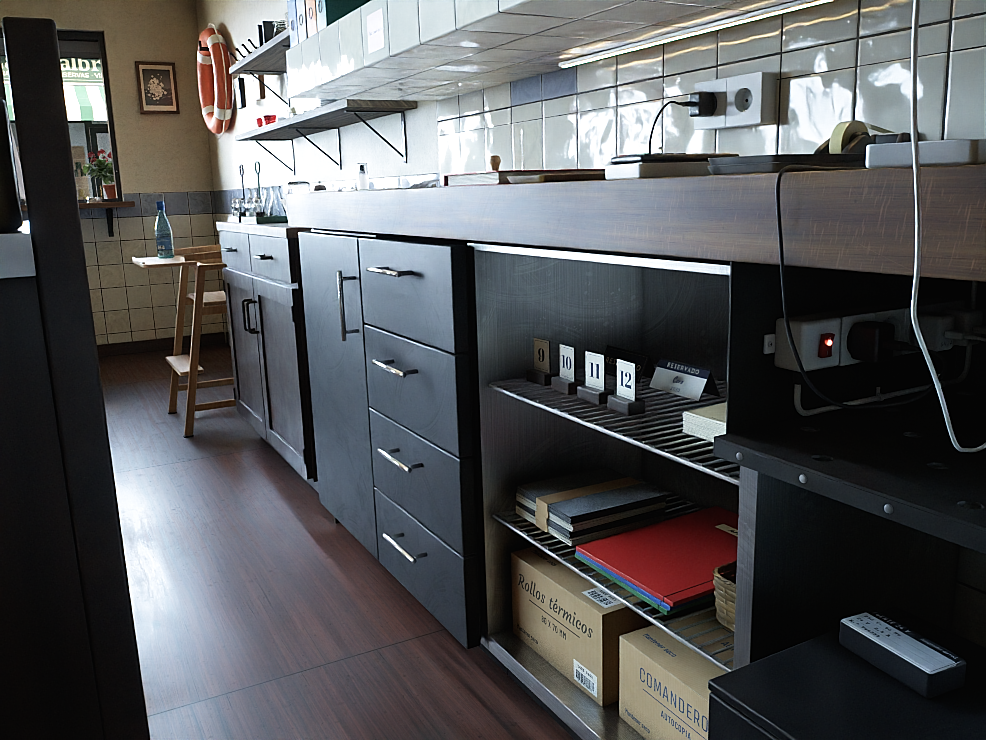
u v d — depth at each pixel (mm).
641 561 1355
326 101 2929
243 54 4511
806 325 903
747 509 1002
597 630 1430
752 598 1015
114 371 5052
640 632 1399
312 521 2624
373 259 1883
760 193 842
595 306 1687
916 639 906
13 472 698
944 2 1135
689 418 1218
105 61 5306
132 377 4862
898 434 909
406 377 1799
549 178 1270
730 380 920
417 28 1555
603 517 1499
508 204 1285
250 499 2832
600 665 1436
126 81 5325
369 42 1764
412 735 1571
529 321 1619
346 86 2120
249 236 2984
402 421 1854
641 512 1542
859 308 986
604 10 1303
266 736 1579
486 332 1577
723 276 1528
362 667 1803
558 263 1628
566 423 1702
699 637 1377
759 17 1341
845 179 753
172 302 5688
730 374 919
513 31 1455
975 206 652
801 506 1029
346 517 2324
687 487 1692
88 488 725
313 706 1669
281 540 2485
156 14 5341
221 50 4698
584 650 1474
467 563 1665
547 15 1329
